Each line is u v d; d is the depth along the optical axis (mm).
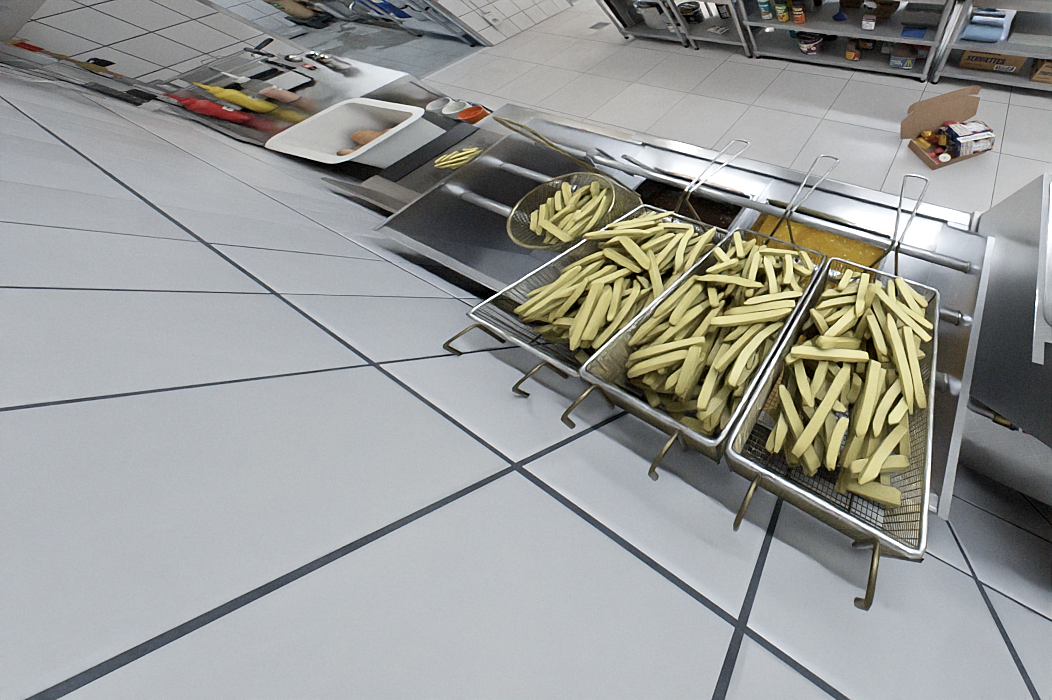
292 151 1285
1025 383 408
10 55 1206
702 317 426
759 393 310
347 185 998
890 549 247
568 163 933
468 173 724
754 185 1029
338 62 1715
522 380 318
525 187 849
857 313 400
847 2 2506
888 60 2597
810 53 2712
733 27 2986
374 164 1332
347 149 1479
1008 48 2032
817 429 305
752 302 395
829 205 959
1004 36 2125
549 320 428
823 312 418
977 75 2306
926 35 2207
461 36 3407
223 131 1347
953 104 1912
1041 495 535
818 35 2608
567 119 1332
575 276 462
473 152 1145
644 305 441
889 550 253
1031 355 419
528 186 855
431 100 1779
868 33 2282
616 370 399
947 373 450
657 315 392
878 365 347
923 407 322
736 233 528
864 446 306
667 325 391
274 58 2384
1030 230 559
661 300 406
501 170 782
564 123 1316
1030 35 1986
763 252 498
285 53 2416
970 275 519
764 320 386
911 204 915
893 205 917
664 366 352
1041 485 542
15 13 1251
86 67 1800
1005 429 591
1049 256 495
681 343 363
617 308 417
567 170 939
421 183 1095
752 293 416
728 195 672
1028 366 416
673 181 708
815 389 332
